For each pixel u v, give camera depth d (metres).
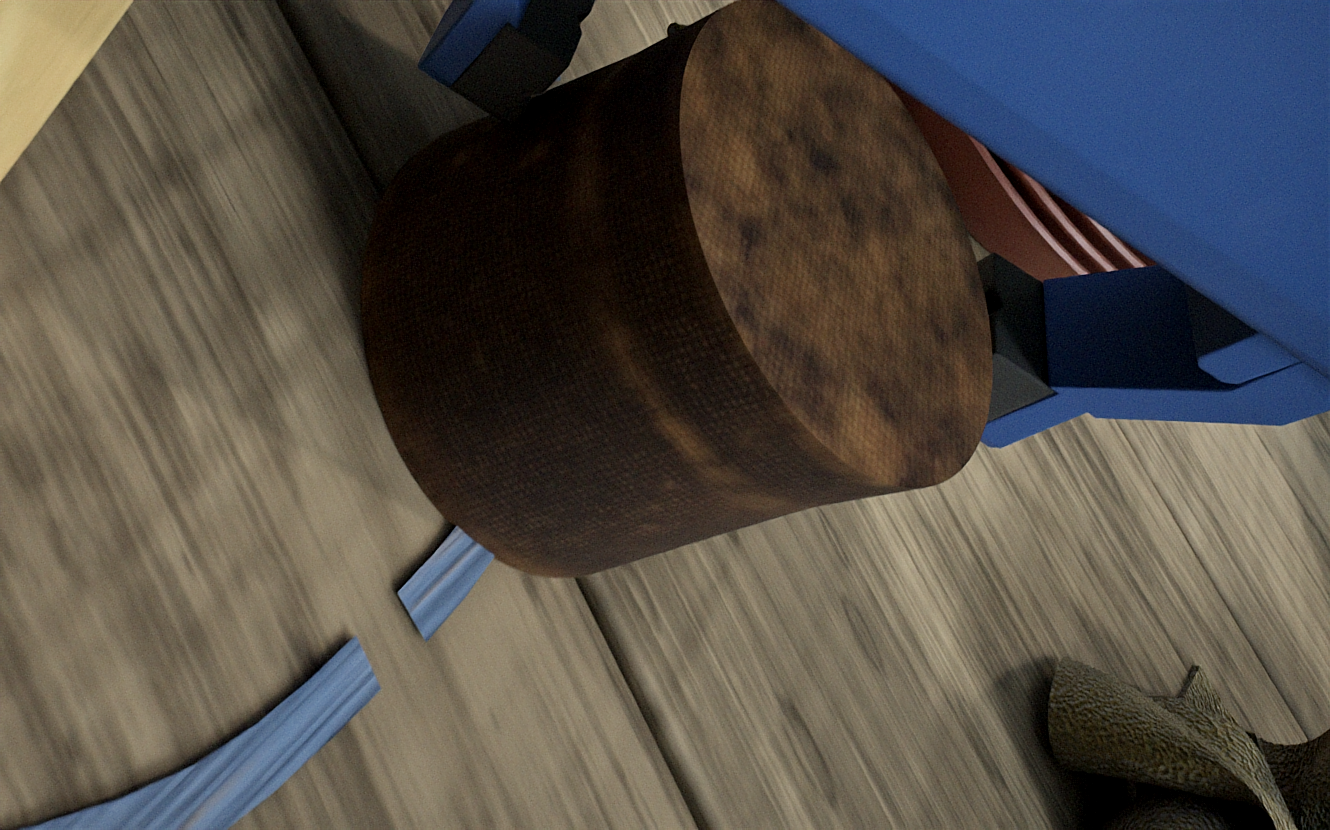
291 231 0.162
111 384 0.139
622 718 0.171
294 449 0.151
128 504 0.135
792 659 0.198
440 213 0.161
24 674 0.124
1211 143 0.125
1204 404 0.159
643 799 0.168
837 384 0.138
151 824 0.126
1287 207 0.127
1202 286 0.138
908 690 0.215
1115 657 0.265
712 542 0.195
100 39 0.114
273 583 0.143
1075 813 0.234
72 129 0.147
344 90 0.178
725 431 0.136
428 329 0.156
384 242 0.167
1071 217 0.270
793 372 0.133
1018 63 0.124
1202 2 0.115
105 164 0.148
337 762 0.141
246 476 0.146
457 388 0.153
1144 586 0.286
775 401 0.130
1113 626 0.270
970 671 0.229
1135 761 0.226
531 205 0.149
